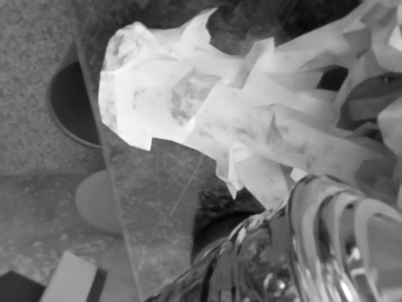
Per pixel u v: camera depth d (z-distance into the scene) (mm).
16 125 1484
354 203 56
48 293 61
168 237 359
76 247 1380
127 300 1257
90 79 268
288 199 53
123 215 343
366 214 55
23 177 1583
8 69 1351
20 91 1400
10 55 1321
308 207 53
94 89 272
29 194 1530
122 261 1340
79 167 1599
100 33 249
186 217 344
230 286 52
